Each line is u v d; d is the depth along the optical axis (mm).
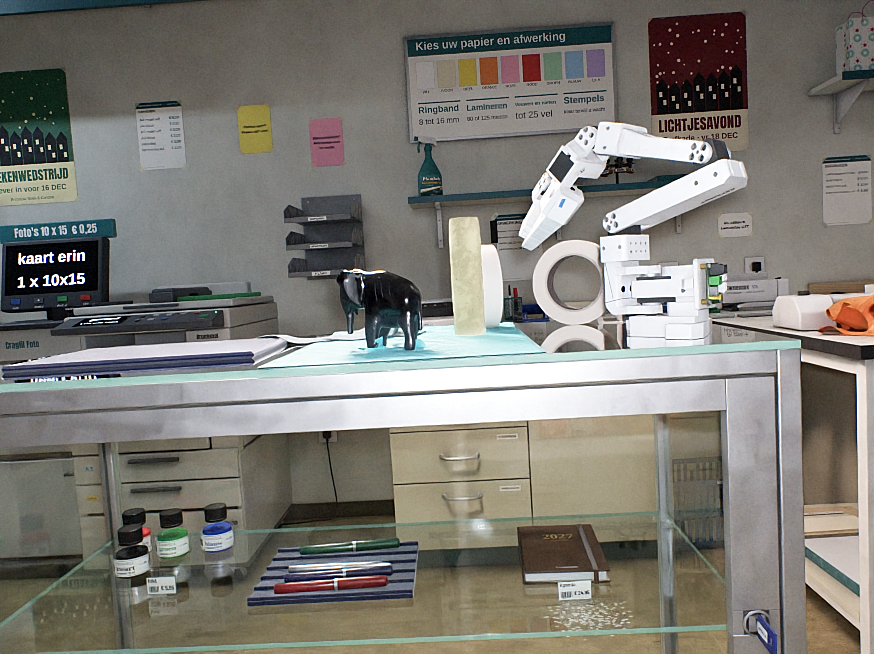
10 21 2989
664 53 2909
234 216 3022
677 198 671
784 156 2926
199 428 639
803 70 2897
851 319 1670
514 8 2916
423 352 688
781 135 2920
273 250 3028
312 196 3005
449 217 2992
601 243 741
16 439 646
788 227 2948
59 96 3006
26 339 2583
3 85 3010
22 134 3024
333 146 2984
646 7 2898
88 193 3036
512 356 623
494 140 2961
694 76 2912
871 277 2953
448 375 626
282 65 2966
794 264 2959
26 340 2583
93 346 2630
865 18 2688
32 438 645
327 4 2940
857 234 2941
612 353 619
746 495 627
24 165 3034
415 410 631
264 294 3044
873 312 1574
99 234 2836
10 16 2988
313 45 2955
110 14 2973
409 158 2978
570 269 2992
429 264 3011
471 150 2967
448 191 2984
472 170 2974
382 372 628
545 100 2925
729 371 617
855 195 2928
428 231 3000
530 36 2907
